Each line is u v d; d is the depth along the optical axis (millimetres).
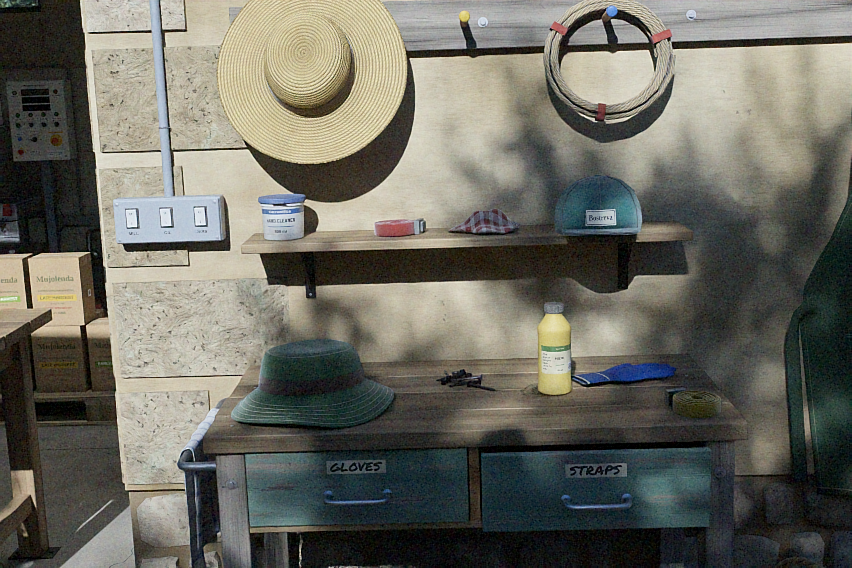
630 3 2337
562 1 2370
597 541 2648
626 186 2320
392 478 2074
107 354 4999
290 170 2478
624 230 2253
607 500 2021
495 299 2524
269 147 2318
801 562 2367
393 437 2045
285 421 2054
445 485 2074
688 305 2516
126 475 2612
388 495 2061
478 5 2375
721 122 2437
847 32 2371
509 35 2386
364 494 2081
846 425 2528
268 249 2337
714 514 2081
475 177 2471
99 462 4508
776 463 2583
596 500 2021
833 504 2603
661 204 2473
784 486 2603
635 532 2649
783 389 2549
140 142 2462
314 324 2544
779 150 2447
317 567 2663
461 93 2436
